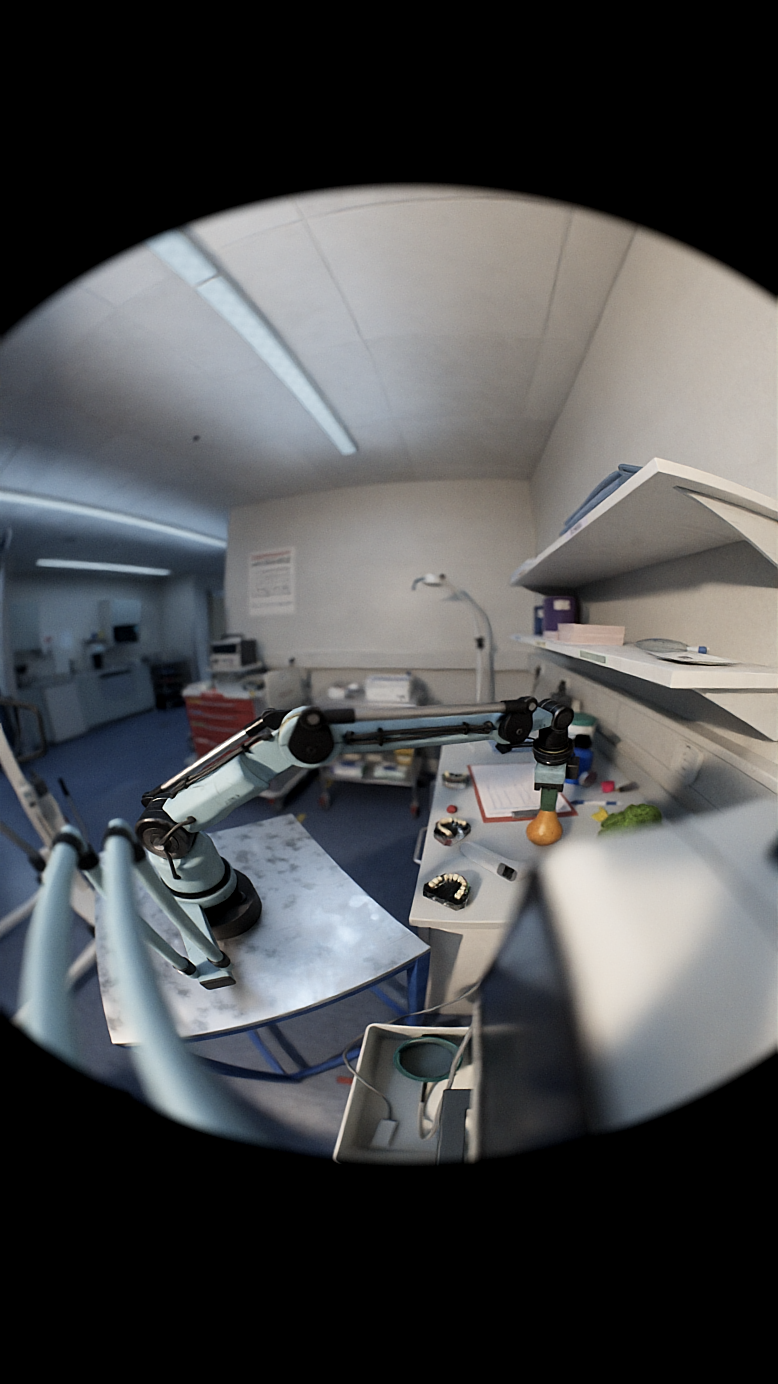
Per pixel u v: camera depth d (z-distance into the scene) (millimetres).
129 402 571
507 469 1741
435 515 2050
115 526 1892
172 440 1006
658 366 293
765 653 325
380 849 1614
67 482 925
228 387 729
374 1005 593
